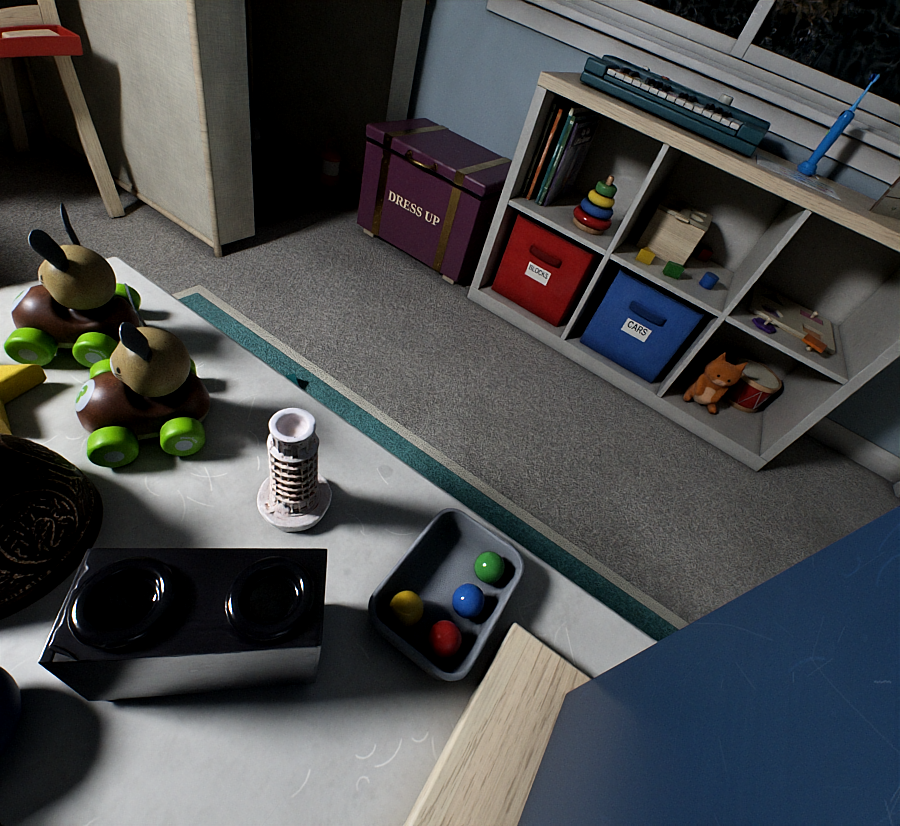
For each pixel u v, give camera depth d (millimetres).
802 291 1387
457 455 1097
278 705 266
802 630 141
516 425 1225
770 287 1424
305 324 1270
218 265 1343
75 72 1154
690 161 1365
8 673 223
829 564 148
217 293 1258
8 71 1288
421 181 1460
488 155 1567
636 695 212
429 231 1541
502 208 1366
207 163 1180
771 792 117
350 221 1748
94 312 384
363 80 1740
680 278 1287
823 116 1163
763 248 1210
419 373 1260
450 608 329
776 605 160
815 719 118
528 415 1265
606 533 1059
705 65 1230
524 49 1462
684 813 140
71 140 1467
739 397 1473
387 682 289
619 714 216
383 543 353
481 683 290
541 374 1411
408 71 1601
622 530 1078
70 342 381
